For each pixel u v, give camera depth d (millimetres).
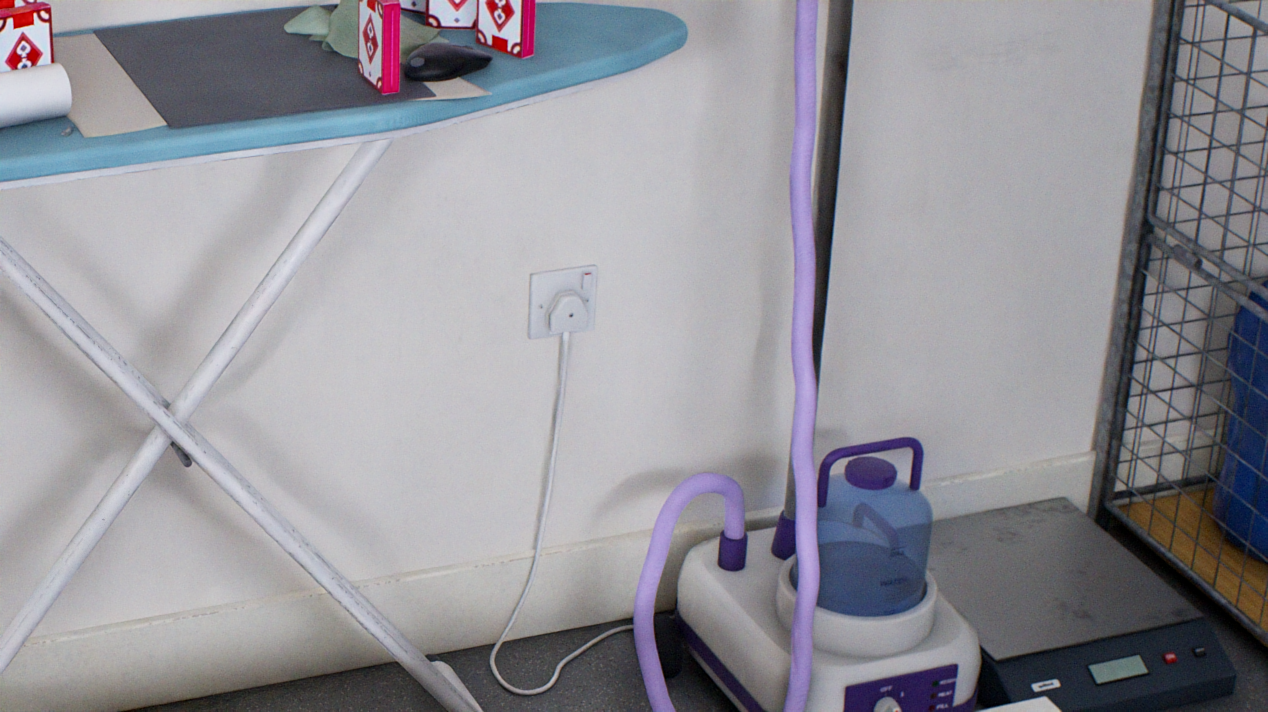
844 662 3134
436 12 2836
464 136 3153
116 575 3289
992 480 3607
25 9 2635
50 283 3084
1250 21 3162
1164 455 3681
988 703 3309
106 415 3184
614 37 2819
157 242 3100
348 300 3208
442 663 3373
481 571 3423
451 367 3293
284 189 3116
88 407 3172
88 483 3218
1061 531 3556
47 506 3216
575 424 3385
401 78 2709
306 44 2801
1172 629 3349
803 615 3082
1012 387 3567
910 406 3530
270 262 3154
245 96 2671
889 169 3349
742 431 3467
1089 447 3656
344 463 3311
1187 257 3358
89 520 2946
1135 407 3649
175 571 3311
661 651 3363
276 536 2977
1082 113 3397
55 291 2847
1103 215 3482
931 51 3287
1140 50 3379
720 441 3464
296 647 3393
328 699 3378
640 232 3284
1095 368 3596
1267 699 3326
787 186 3316
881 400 3511
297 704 3370
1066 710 3256
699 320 3368
